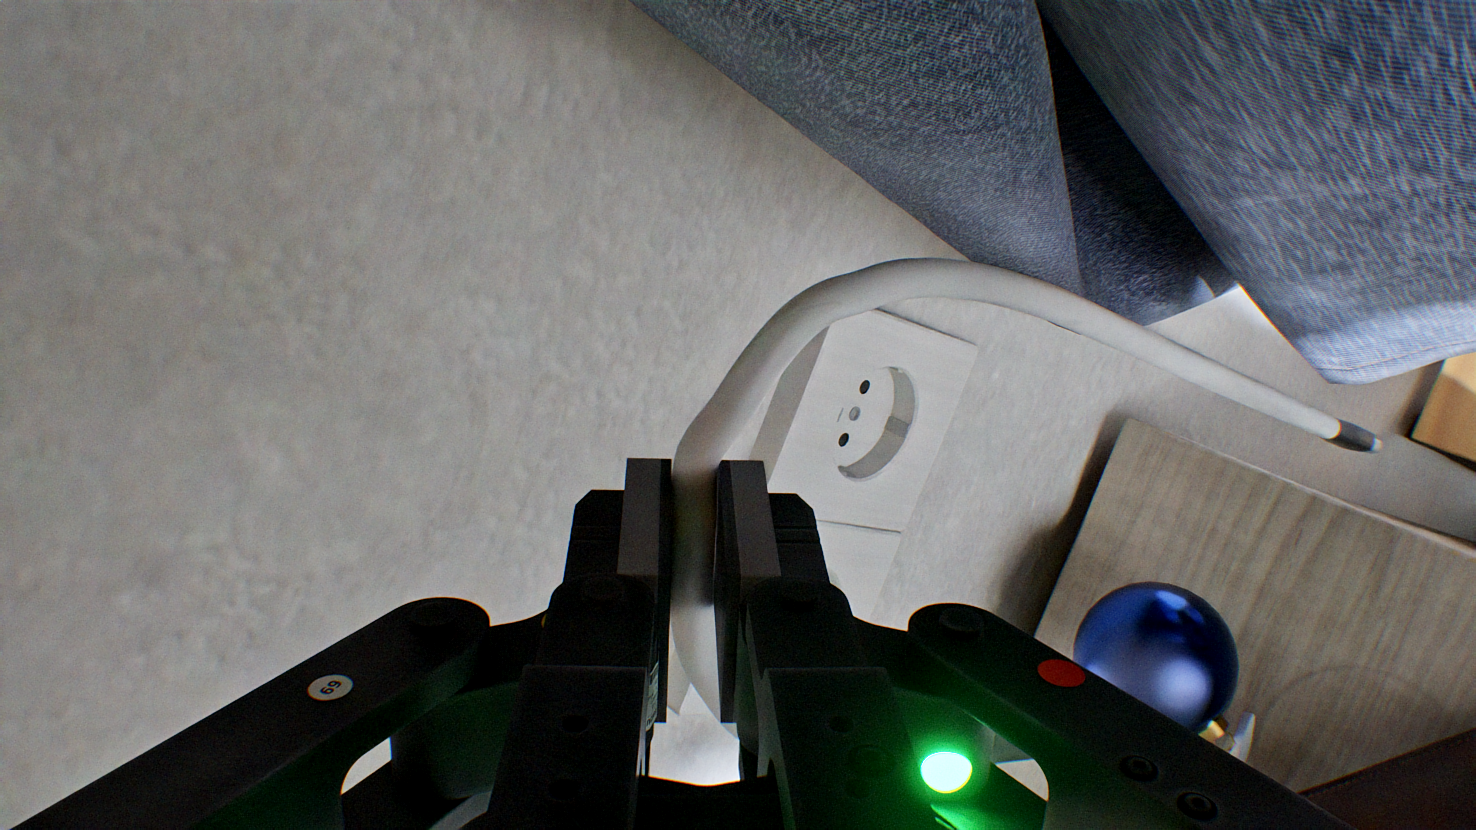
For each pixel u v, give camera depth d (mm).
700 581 182
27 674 257
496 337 306
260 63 245
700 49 209
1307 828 113
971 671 133
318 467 285
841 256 381
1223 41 201
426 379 296
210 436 265
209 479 269
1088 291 351
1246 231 283
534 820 101
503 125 287
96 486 253
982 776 143
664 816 111
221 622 283
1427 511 912
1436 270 284
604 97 302
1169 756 121
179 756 114
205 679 285
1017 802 143
